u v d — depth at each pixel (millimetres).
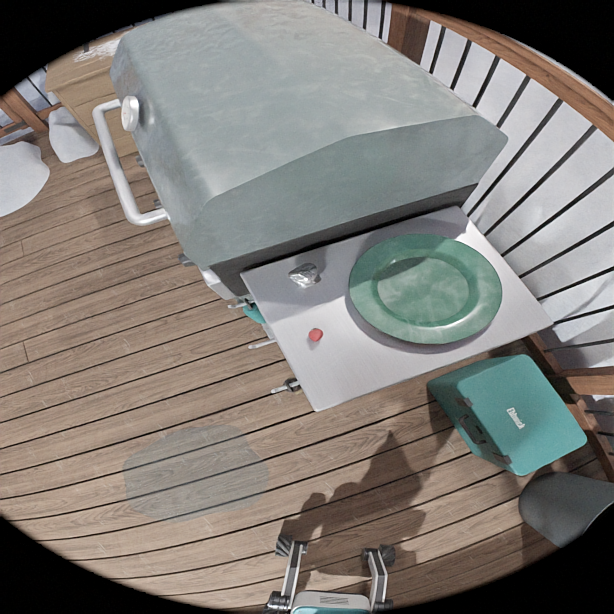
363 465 1277
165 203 515
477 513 1199
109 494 1274
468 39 729
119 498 1268
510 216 1291
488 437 1013
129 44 549
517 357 1068
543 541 1121
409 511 1209
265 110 409
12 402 1418
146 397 1404
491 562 1115
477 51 1504
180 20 527
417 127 388
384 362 552
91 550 1188
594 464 1215
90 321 1530
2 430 1376
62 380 1443
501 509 1187
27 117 1831
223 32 475
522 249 1301
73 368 1460
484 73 1430
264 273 615
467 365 1365
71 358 1475
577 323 1206
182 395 1400
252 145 401
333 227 592
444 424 1312
